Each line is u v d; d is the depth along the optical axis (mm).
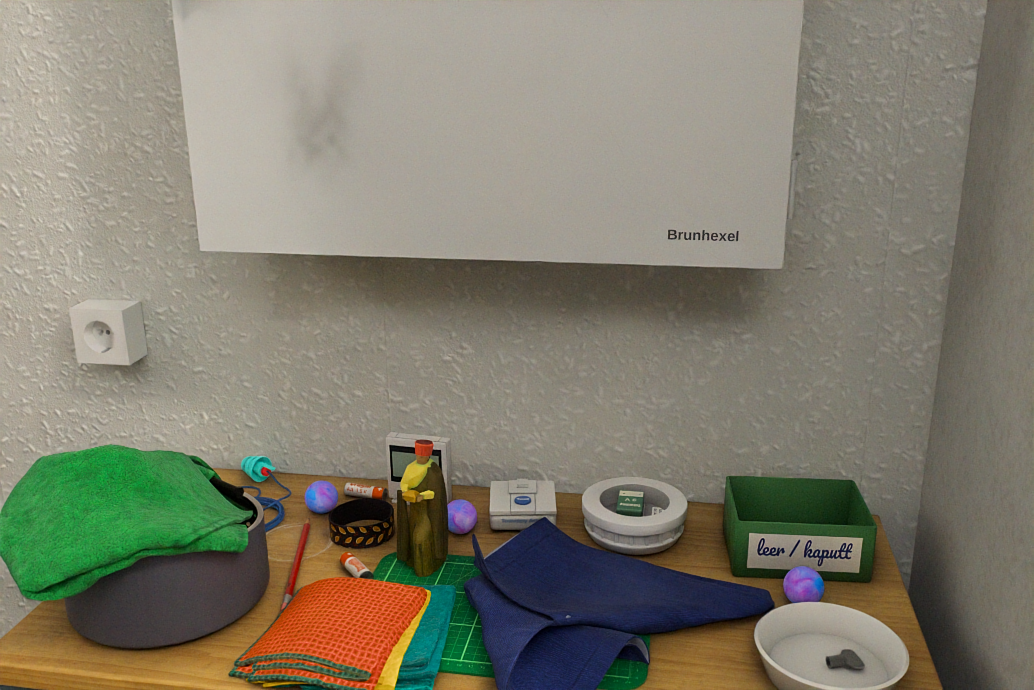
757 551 929
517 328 1077
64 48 1067
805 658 811
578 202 870
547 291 1057
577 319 1061
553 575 929
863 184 966
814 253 995
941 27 911
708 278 1022
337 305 1106
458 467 1143
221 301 1129
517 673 797
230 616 863
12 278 1168
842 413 1043
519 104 852
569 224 877
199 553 826
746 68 810
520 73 843
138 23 1043
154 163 1090
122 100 1074
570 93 841
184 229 1109
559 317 1064
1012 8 823
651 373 1066
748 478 1011
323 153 897
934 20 910
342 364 1128
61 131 1098
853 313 1007
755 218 847
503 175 874
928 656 822
